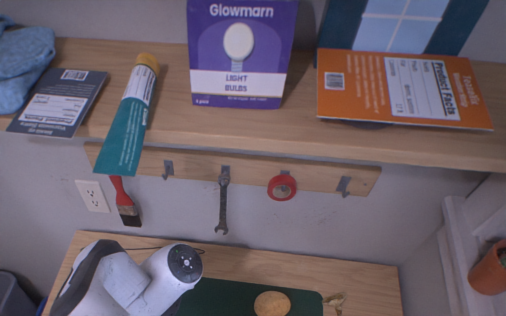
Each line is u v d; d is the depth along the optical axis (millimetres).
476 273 562
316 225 827
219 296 864
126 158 384
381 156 393
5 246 1188
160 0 457
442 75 396
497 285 537
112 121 422
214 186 763
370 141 392
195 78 398
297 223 832
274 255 919
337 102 379
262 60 370
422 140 390
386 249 866
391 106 373
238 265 908
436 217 737
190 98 438
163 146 683
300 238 884
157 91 448
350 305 845
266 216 827
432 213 728
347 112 370
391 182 671
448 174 633
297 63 467
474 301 568
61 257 1197
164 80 458
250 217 841
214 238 947
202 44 363
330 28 413
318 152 403
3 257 1271
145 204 859
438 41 407
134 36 503
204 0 327
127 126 392
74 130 402
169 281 505
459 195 673
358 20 401
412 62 409
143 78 409
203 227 909
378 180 672
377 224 788
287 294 861
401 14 389
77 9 483
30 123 411
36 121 412
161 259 511
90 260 430
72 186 839
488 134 391
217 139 409
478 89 382
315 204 762
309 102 427
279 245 927
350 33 414
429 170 632
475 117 360
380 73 401
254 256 920
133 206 816
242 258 918
